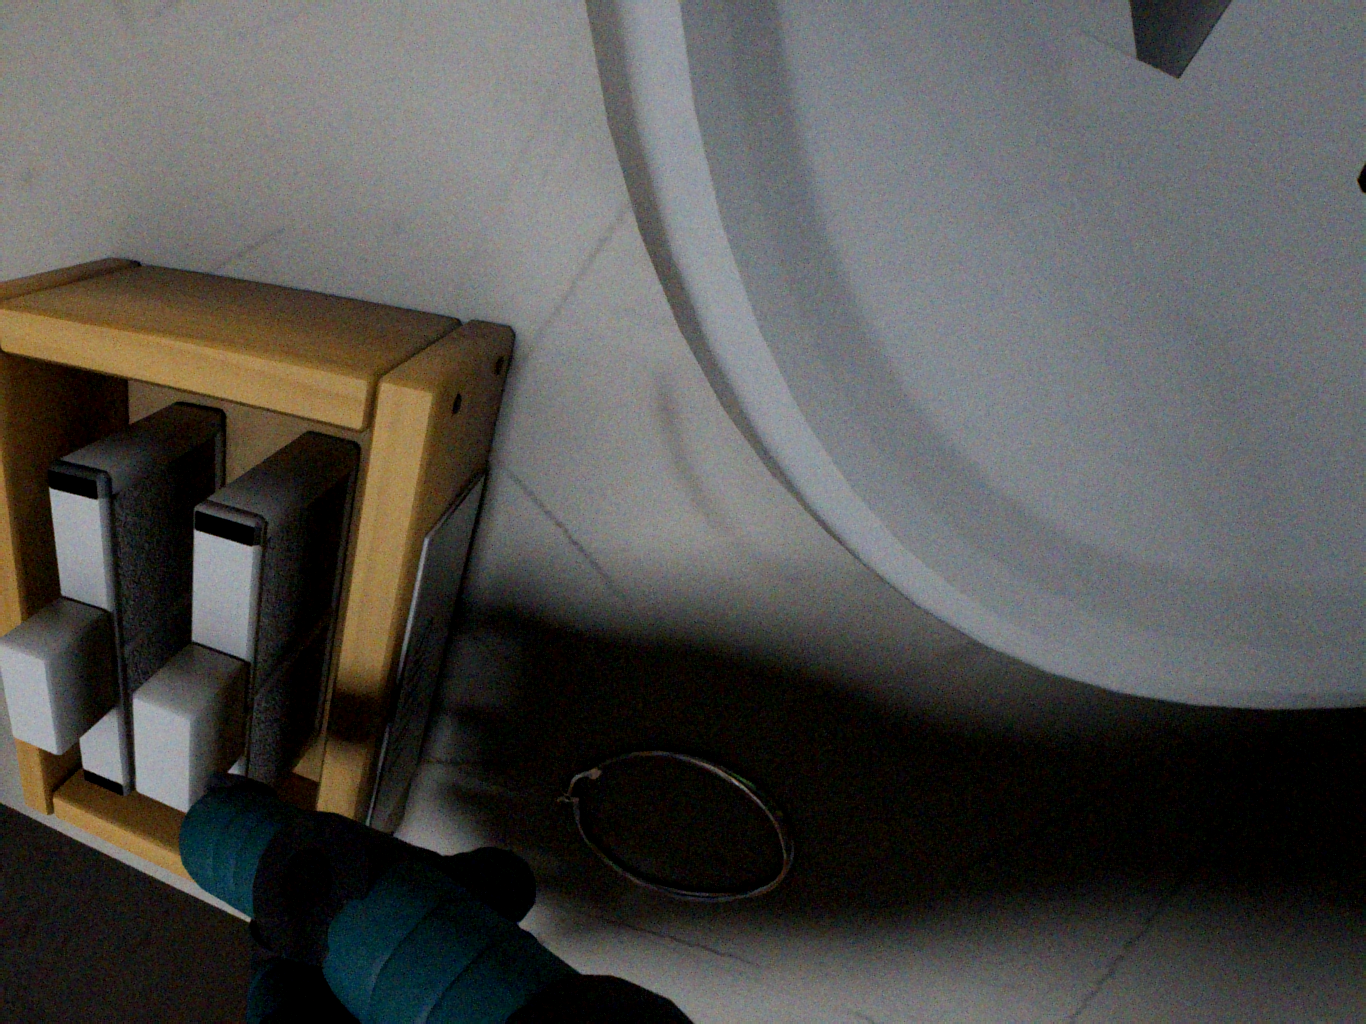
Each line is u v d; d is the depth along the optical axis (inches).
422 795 7.94
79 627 5.64
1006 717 5.08
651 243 2.83
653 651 6.08
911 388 3.02
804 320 2.76
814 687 5.62
